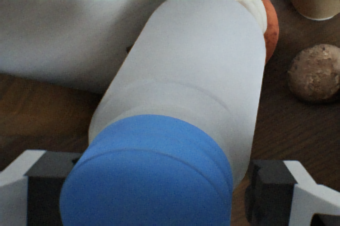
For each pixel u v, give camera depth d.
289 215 0.090
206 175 0.072
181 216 0.071
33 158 0.087
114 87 0.096
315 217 0.062
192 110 0.089
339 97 0.263
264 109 0.285
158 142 0.072
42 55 0.291
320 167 0.269
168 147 0.072
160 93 0.090
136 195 0.069
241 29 0.139
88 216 0.072
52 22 0.259
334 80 0.251
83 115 0.328
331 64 0.249
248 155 0.099
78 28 0.282
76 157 0.090
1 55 0.264
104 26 0.299
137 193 0.069
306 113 0.279
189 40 0.112
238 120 0.094
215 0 0.151
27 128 0.280
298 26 0.294
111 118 0.092
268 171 0.094
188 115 0.087
